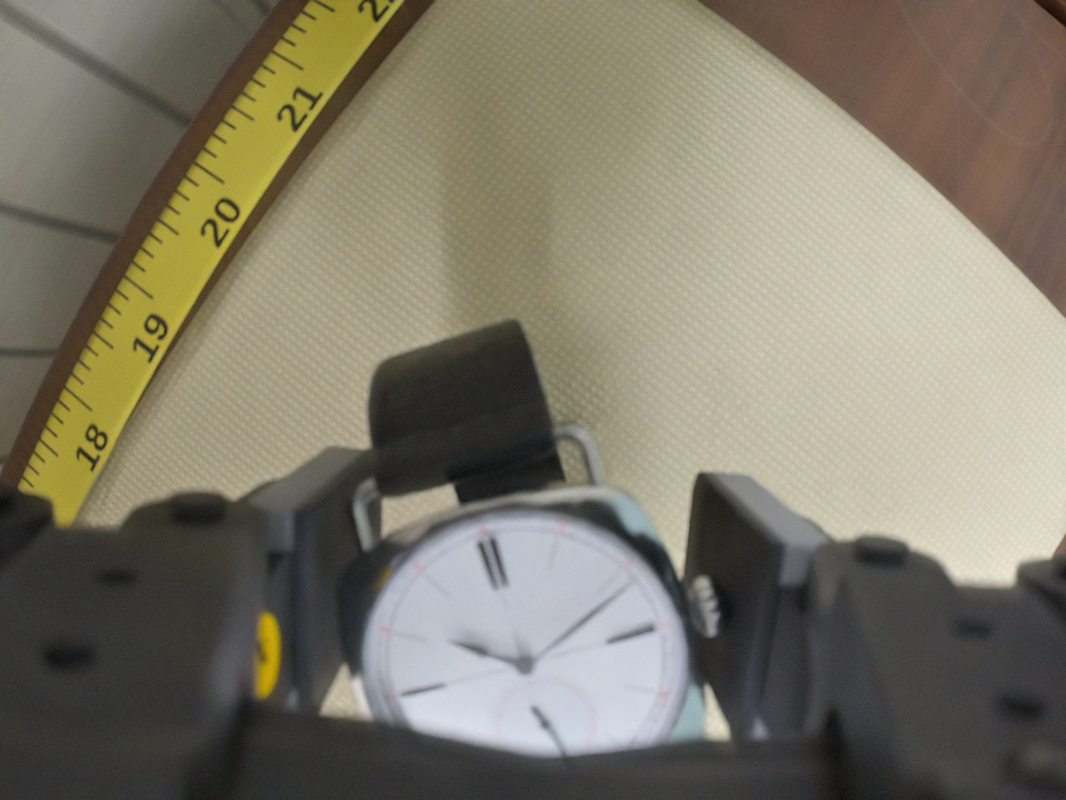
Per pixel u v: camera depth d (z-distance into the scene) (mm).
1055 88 132
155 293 138
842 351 135
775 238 134
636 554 79
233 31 209
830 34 133
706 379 136
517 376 88
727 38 133
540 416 84
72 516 141
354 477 90
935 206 133
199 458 139
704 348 136
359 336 137
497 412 86
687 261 135
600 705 82
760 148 134
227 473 139
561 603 82
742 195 134
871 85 133
